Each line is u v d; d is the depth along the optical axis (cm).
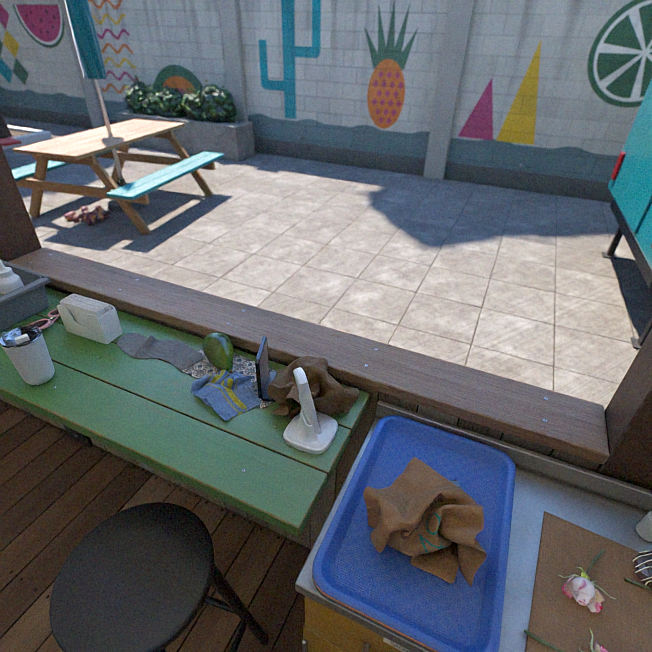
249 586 155.6
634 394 82.4
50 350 116.5
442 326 296.8
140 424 95.6
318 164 647.1
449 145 571.7
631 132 352.7
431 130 563.9
